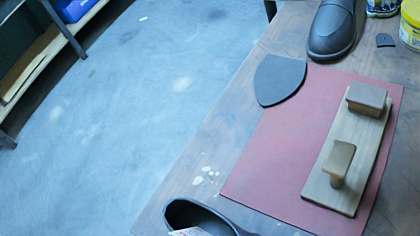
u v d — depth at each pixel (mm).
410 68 527
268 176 496
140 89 1693
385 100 452
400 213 390
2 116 1667
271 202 469
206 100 1493
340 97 539
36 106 1970
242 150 545
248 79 639
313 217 433
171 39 1883
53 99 1938
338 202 420
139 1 2354
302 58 628
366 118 482
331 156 376
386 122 468
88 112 1726
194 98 1525
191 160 565
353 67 573
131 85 1739
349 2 592
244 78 644
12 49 2020
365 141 460
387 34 589
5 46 1957
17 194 1532
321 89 563
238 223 469
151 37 1969
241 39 1680
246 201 482
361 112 487
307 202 450
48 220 1356
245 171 514
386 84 522
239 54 1613
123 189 1335
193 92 1551
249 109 593
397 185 416
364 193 426
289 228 439
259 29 1687
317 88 567
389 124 475
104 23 2327
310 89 571
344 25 577
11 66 2057
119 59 1938
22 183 1569
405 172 423
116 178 1383
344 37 578
